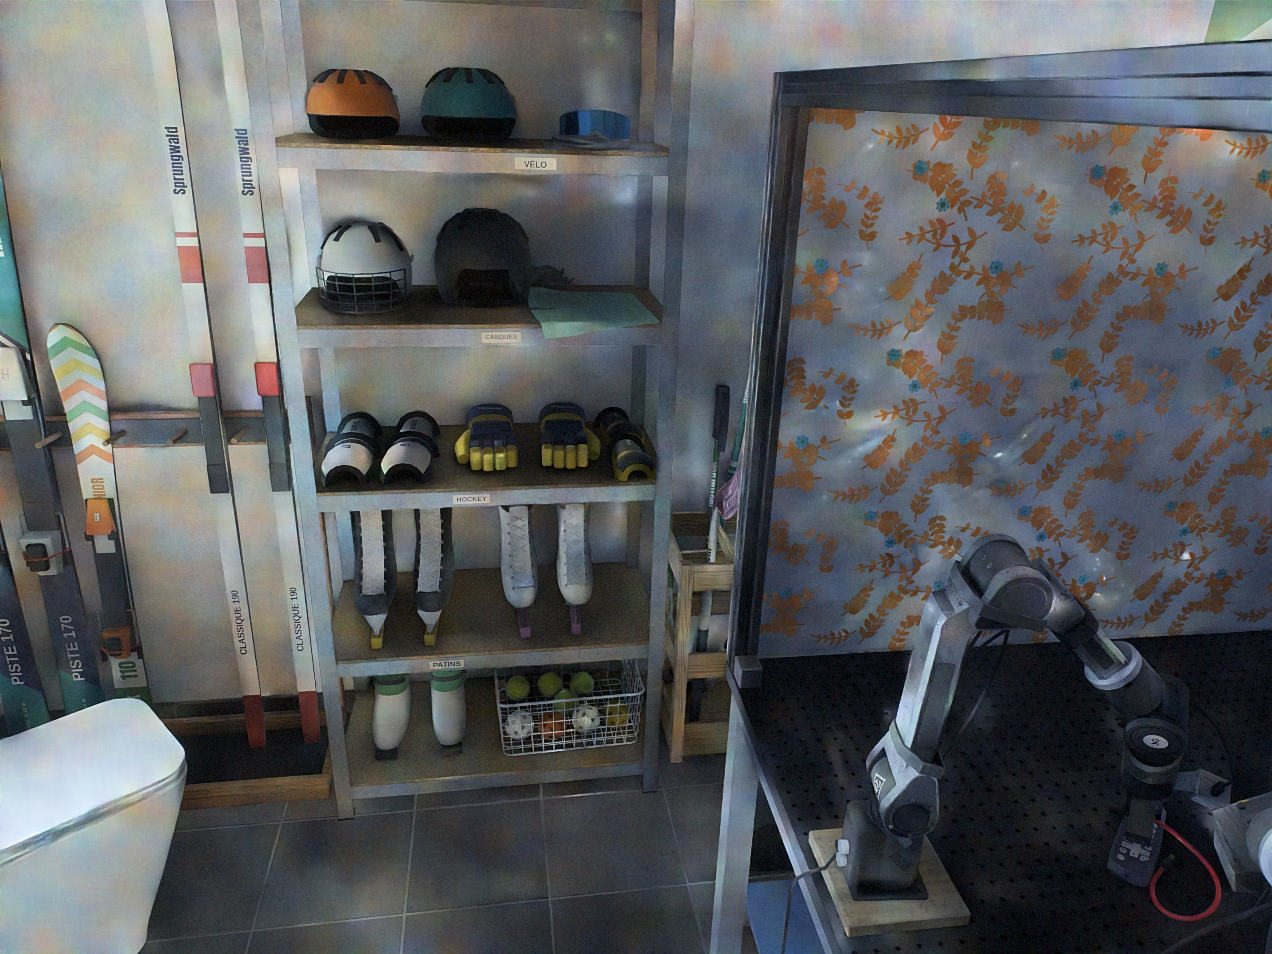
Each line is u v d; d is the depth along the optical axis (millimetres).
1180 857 1150
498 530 2377
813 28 2025
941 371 1371
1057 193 1289
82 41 1815
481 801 2214
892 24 2049
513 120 1807
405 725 2240
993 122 1237
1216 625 1644
